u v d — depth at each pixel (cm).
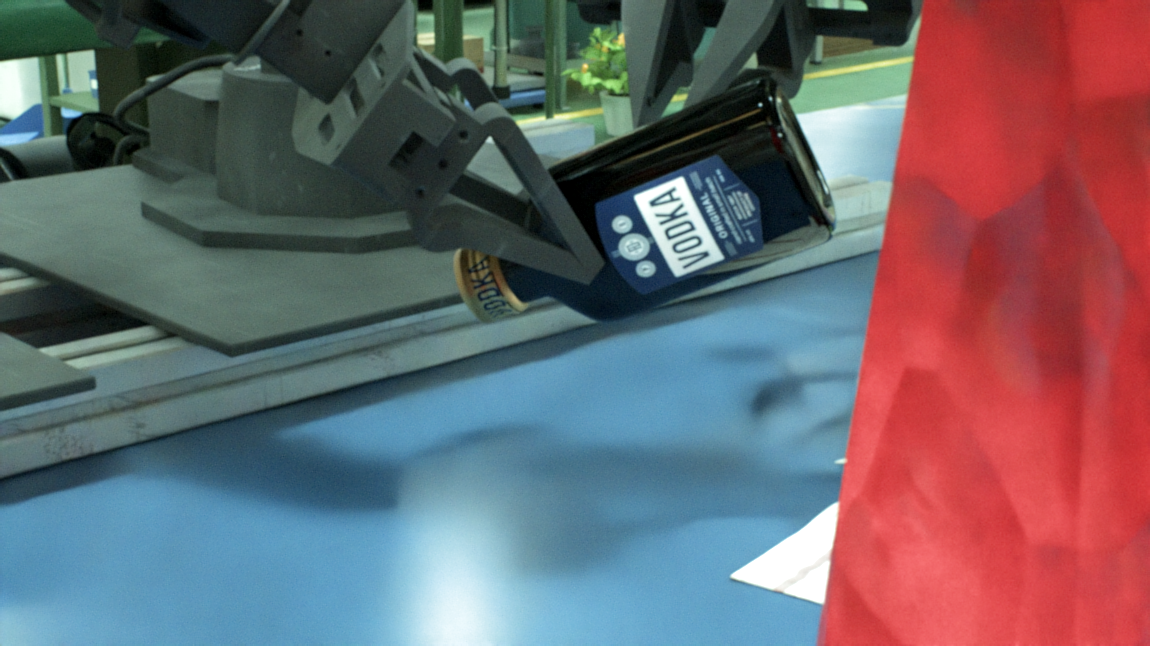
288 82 98.2
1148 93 14.9
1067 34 15.9
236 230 97.1
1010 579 17.4
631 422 84.5
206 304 86.7
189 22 63.8
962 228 17.8
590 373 91.4
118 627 64.4
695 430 83.4
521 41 621.4
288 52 63.7
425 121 59.2
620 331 98.4
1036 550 17.0
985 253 17.5
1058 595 16.6
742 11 73.8
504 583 67.6
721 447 81.3
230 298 87.7
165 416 82.5
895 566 19.4
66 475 78.4
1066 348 16.4
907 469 19.1
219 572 68.7
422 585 67.5
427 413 85.8
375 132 59.0
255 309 85.9
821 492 76.1
